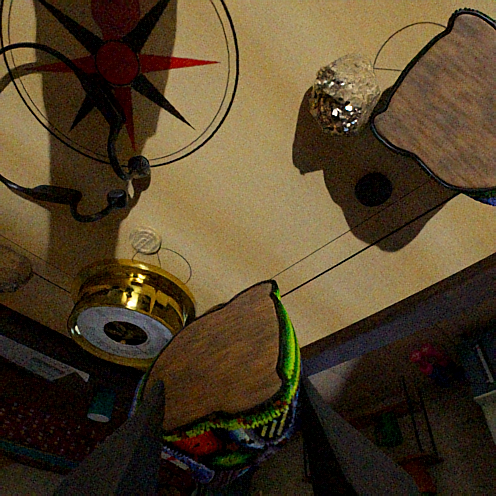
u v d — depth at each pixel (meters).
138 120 0.262
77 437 1.962
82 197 0.314
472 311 1.506
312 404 0.149
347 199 0.308
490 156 0.189
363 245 0.345
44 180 0.301
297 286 0.390
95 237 0.348
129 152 0.282
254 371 0.158
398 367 1.862
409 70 0.196
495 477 1.504
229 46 0.225
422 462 1.650
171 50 0.227
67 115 0.259
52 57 0.229
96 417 1.152
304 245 0.348
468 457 1.638
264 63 0.232
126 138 0.273
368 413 1.932
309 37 0.219
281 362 0.154
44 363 1.055
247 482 1.926
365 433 2.121
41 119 0.261
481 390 1.365
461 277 0.361
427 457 1.614
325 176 0.293
